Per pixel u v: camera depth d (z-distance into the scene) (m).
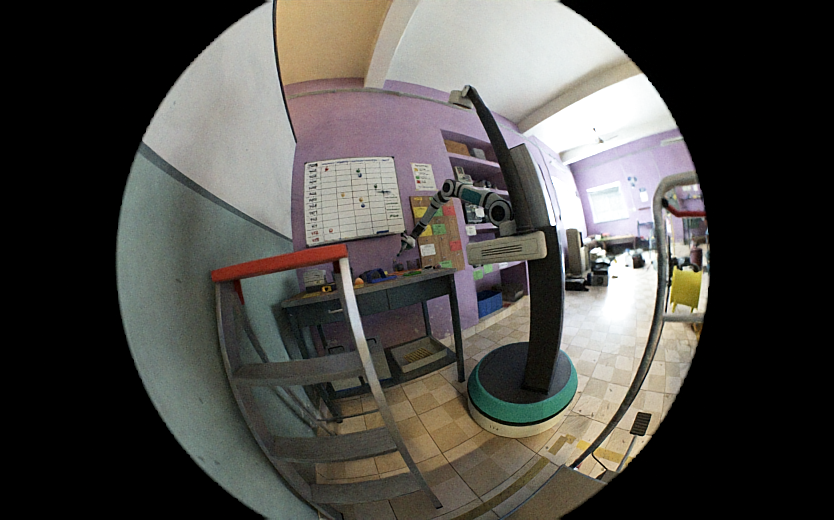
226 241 0.318
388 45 0.710
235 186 0.345
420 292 0.853
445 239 1.483
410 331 1.349
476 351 1.263
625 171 1.711
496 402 0.471
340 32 0.465
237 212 0.379
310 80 1.013
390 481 0.198
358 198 1.234
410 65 1.173
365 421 0.661
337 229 1.171
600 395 0.292
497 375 0.629
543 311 0.442
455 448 0.428
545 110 1.633
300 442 0.195
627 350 0.371
